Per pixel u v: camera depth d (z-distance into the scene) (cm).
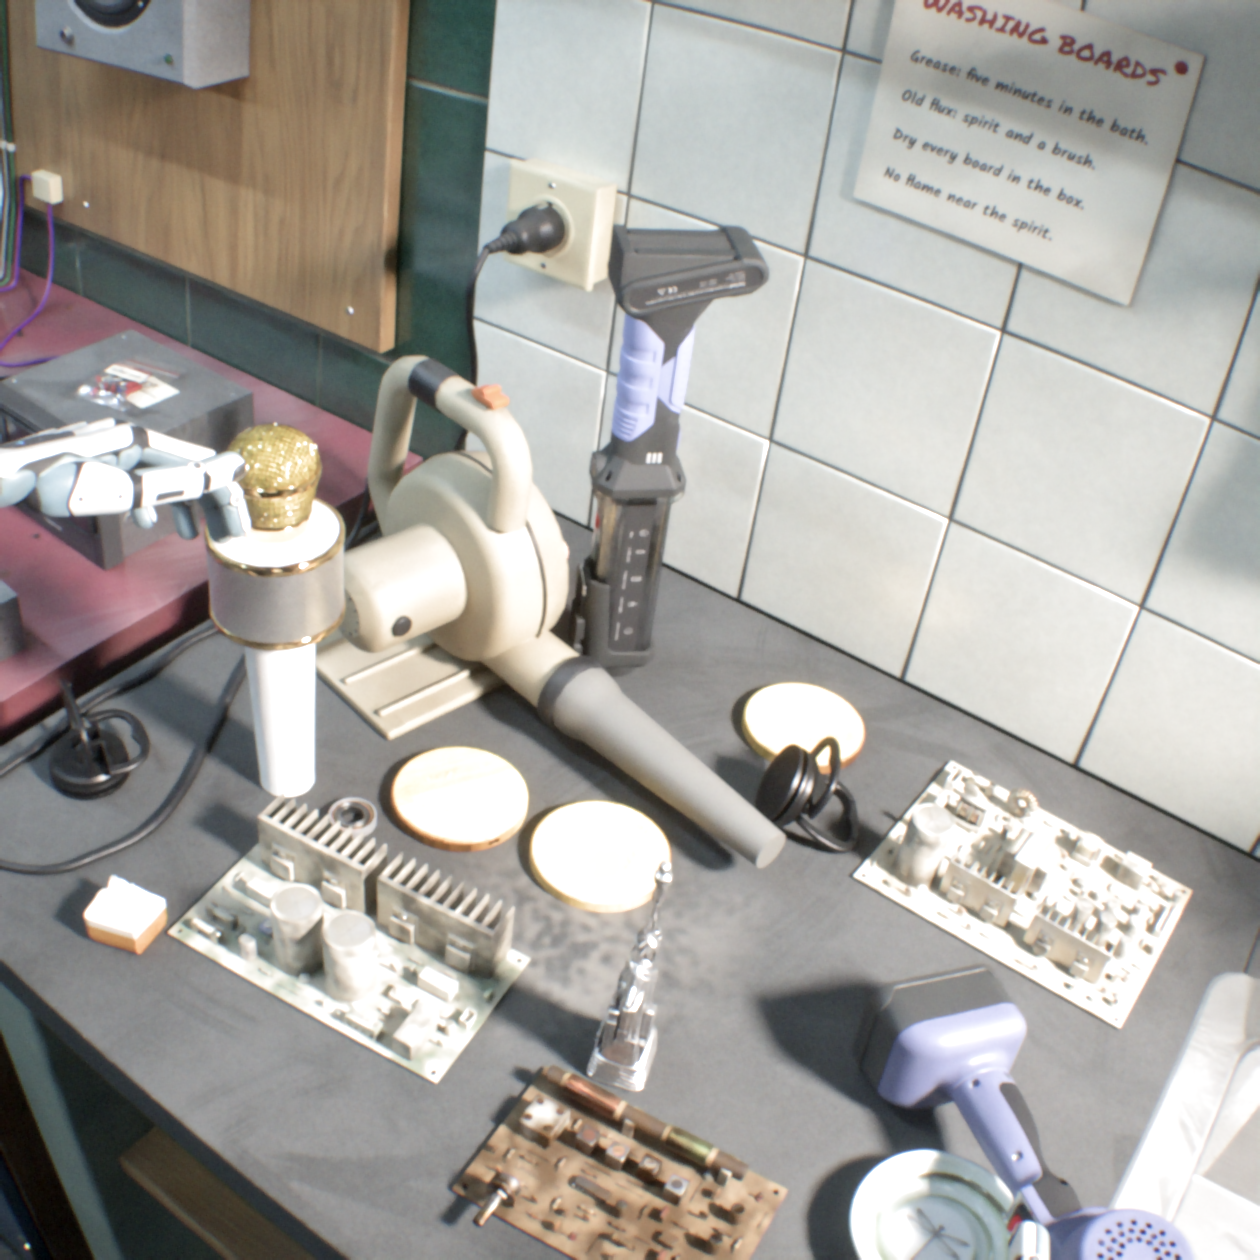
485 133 104.1
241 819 85.8
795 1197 68.3
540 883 84.3
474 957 77.0
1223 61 69.4
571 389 110.8
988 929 84.5
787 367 97.7
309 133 112.3
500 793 89.0
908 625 101.9
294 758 85.9
